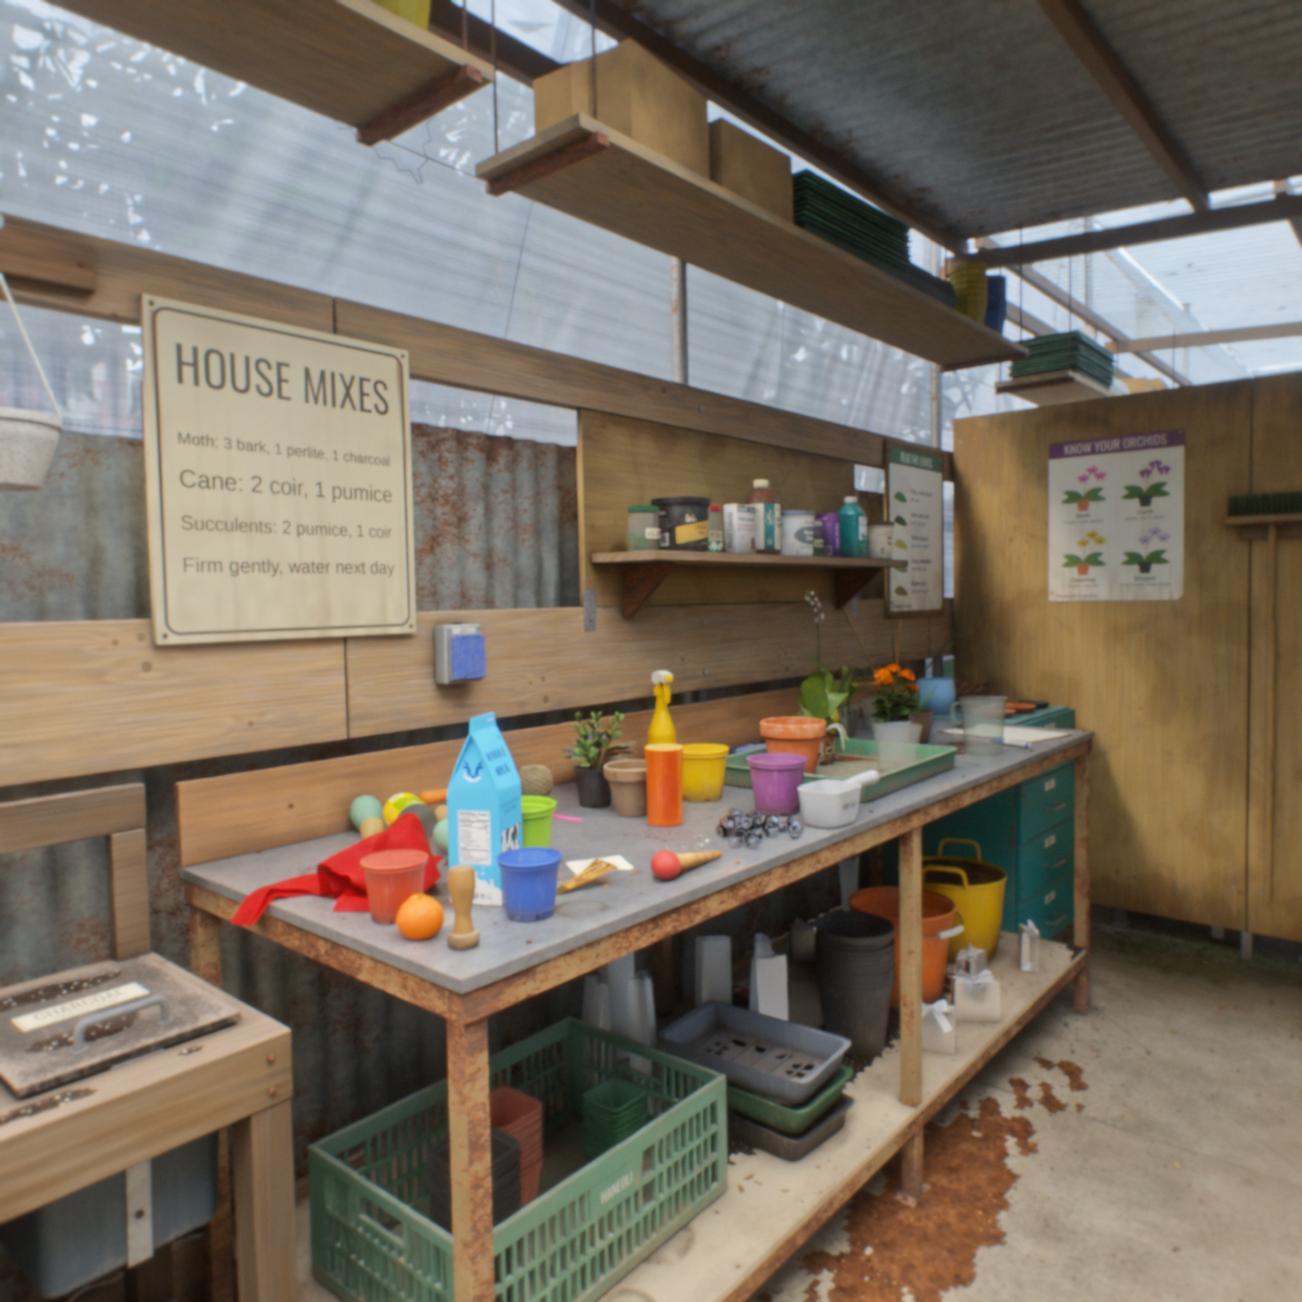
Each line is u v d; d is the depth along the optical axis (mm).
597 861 1449
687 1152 1645
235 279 1640
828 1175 1783
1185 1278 1776
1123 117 2541
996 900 2782
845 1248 1874
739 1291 1526
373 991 1993
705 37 2361
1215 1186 2047
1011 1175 2097
